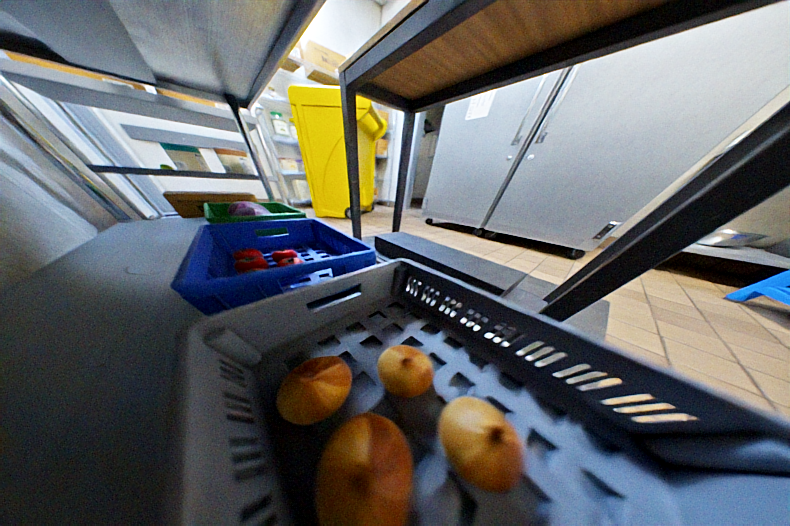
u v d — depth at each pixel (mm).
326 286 227
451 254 619
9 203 458
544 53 345
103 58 483
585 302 272
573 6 262
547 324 183
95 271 394
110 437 156
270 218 592
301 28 341
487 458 120
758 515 107
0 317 265
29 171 560
